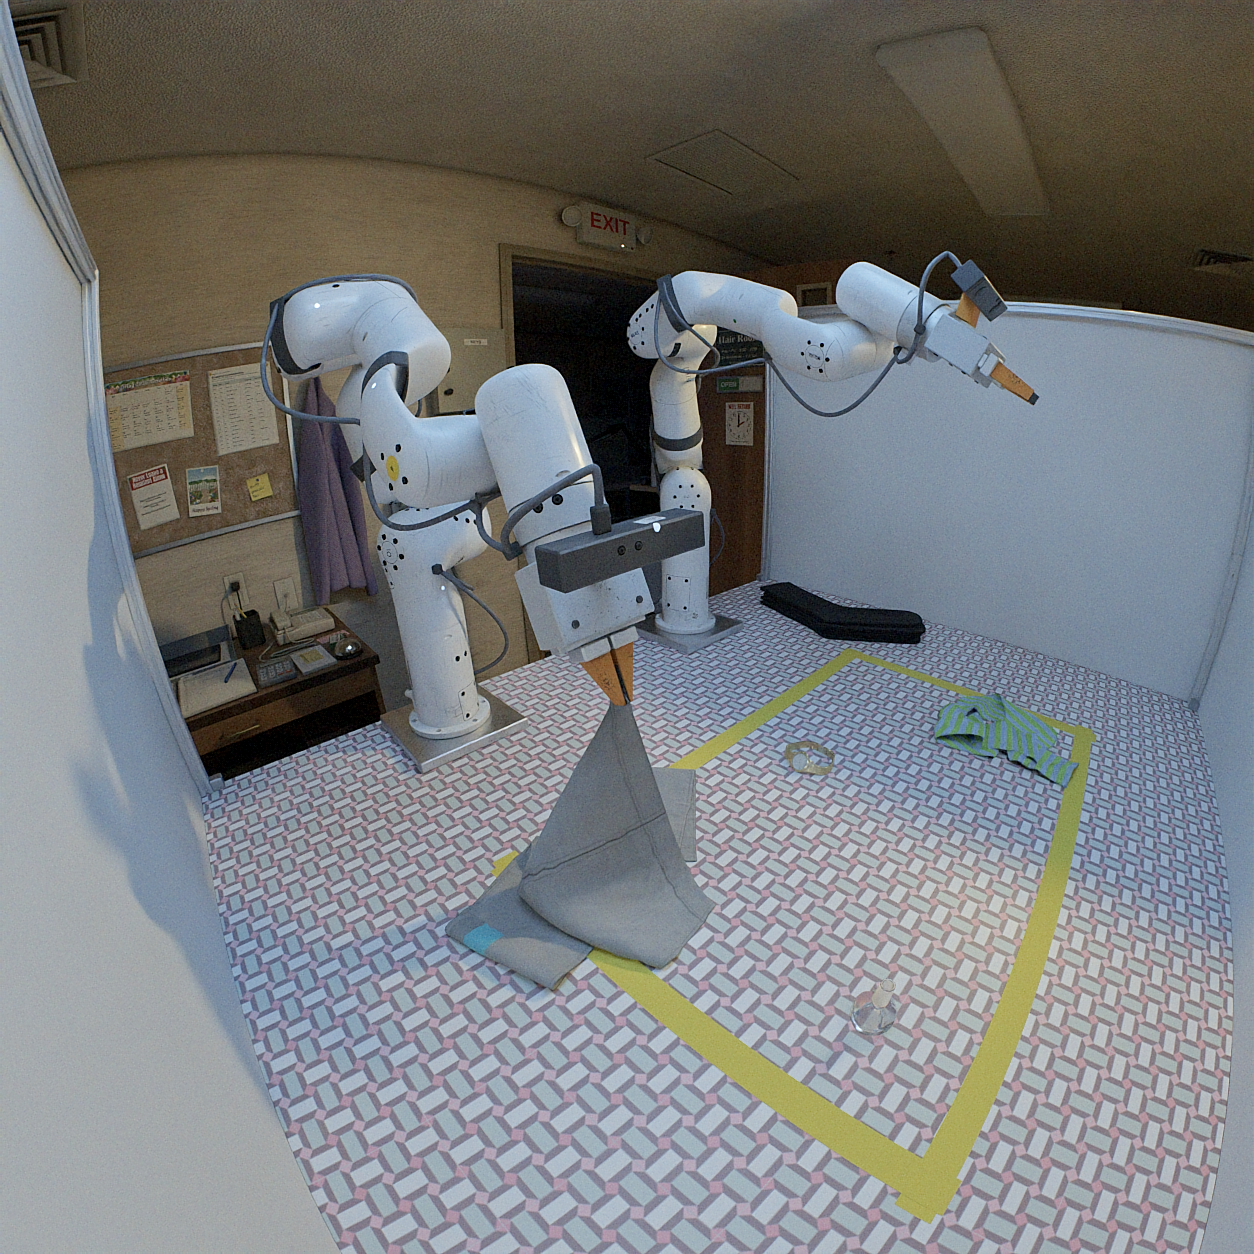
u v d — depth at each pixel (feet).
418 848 1.809
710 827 1.911
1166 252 4.388
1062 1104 0.782
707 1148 0.885
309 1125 0.848
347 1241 0.611
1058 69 2.026
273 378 4.559
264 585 5.188
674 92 3.642
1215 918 1.084
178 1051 0.603
